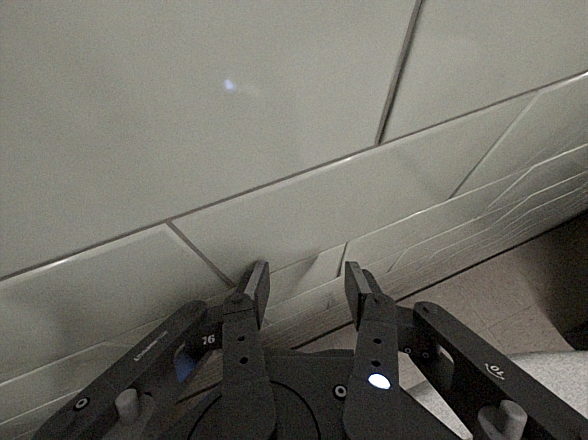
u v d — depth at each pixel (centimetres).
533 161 21.6
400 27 7.1
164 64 5.6
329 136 9.5
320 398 6.4
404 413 6.0
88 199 7.7
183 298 16.5
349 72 7.6
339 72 7.5
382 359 6.8
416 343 9.6
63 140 6.1
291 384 6.8
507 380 6.6
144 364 7.6
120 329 16.6
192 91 6.3
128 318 15.7
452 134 12.8
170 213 9.5
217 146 7.9
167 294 15.1
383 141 11.1
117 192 7.9
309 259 19.9
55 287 10.5
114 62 5.2
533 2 8.1
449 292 104.3
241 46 5.9
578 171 32.2
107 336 16.7
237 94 6.8
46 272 9.5
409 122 10.6
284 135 8.6
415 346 9.6
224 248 13.2
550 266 106.8
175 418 88.4
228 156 8.4
